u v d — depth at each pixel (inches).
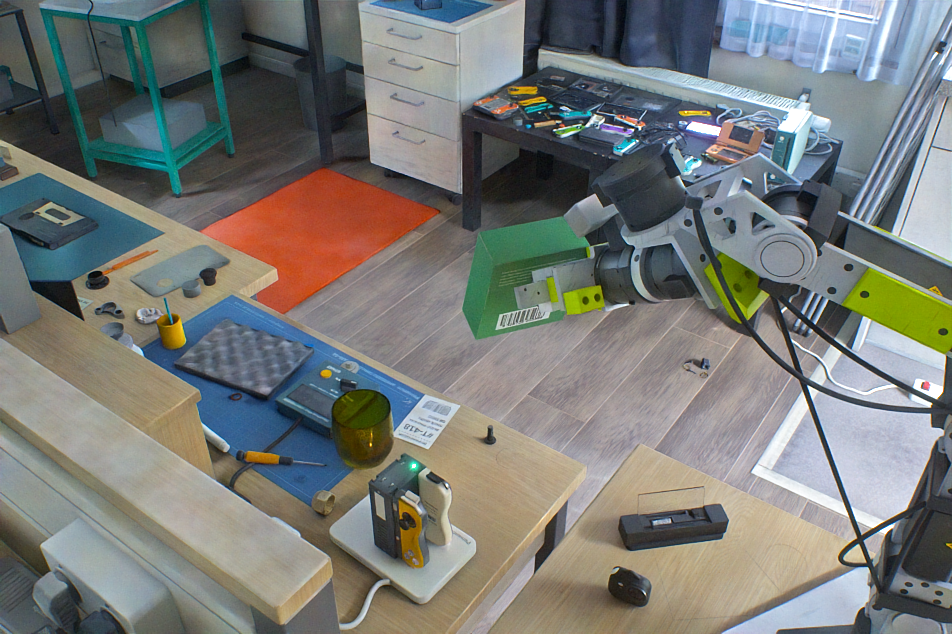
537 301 31.02
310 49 128.62
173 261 62.26
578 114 111.60
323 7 157.15
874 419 92.03
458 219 125.89
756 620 38.33
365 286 111.86
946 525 28.72
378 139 129.95
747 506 44.57
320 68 130.19
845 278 25.56
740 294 27.39
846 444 88.99
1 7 135.82
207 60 165.13
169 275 60.80
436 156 124.46
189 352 51.40
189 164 139.83
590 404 93.77
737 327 103.80
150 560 30.15
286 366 50.19
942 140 84.49
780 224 25.17
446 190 133.03
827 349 101.69
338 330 104.27
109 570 31.03
